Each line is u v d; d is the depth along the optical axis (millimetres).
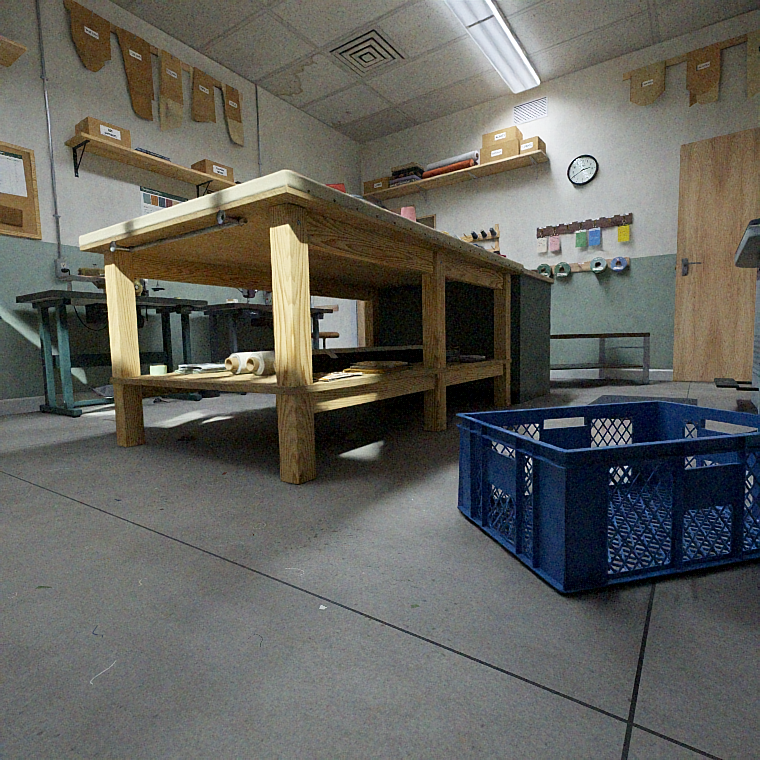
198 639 658
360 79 4509
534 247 4828
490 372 2650
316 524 1060
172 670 597
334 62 4237
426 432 2090
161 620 706
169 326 3632
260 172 4620
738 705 524
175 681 578
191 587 799
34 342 3109
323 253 2038
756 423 1009
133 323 1931
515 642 635
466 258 2246
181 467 1587
